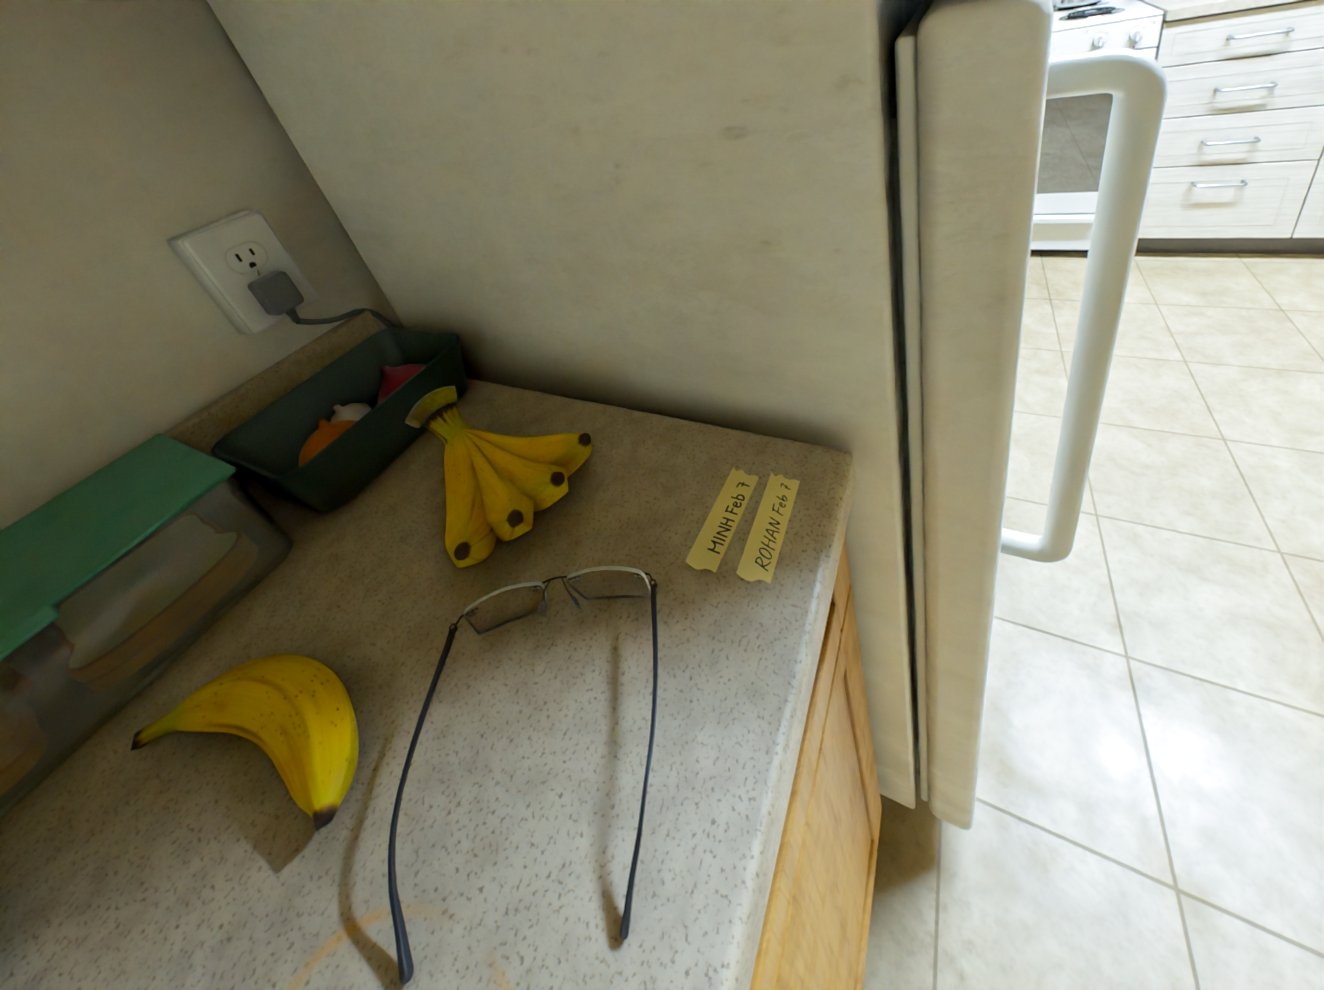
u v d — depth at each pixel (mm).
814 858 413
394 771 284
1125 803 798
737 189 350
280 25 462
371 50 429
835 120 298
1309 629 929
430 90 425
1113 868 748
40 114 429
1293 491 1134
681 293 424
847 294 357
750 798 243
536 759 275
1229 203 1745
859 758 592
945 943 723
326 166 549
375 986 218
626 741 273
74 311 448
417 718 305
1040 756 863
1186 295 1739
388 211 544
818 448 413
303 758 271
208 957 237
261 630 379
